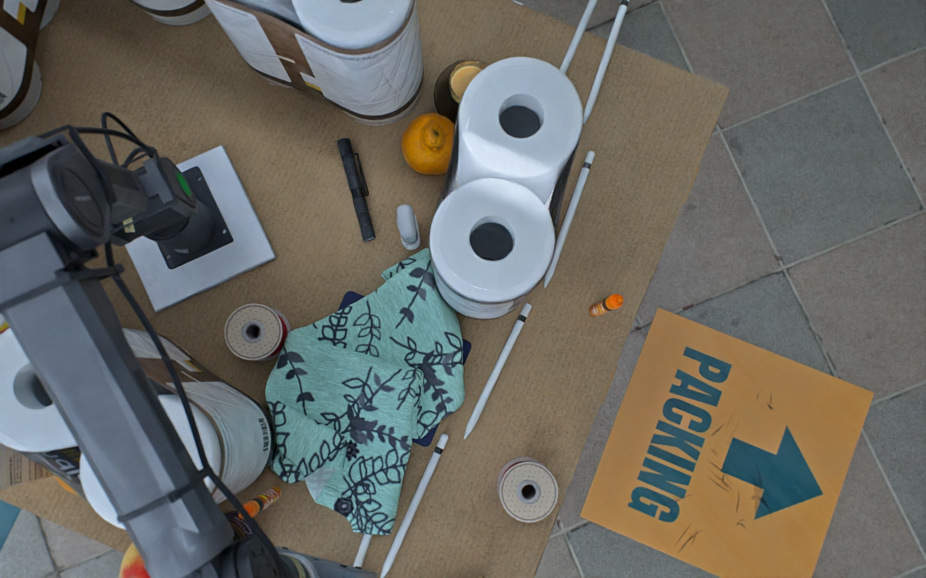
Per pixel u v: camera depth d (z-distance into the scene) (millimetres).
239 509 504
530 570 839
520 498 803
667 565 1559
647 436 1589
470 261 652
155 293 866
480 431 856
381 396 828
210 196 874
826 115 1671
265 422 808
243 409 762
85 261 494
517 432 856
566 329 870
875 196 1649
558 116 667
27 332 452
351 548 842
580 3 1703
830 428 1590
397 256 881
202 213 828
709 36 1693
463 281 650
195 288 866
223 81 906
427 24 914
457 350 842
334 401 844
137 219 697
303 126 899
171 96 904
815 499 1574
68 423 464
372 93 792
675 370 1605
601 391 862
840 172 1656
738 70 1683
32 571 1561
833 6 1700
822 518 1569
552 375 864
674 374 1604
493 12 915
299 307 874
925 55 1686
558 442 855
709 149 1663
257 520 846
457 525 844
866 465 1582
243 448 712
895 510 1572
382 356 855
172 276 868
